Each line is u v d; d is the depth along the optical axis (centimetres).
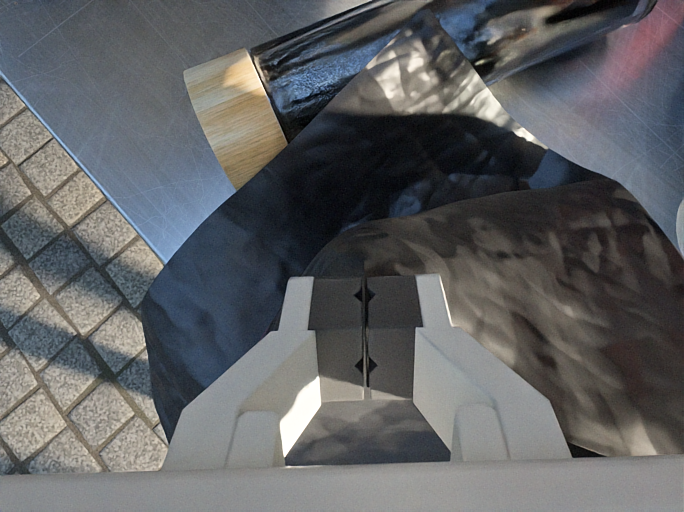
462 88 25.2
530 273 16.8
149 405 102.6
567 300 16.7
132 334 107.0
